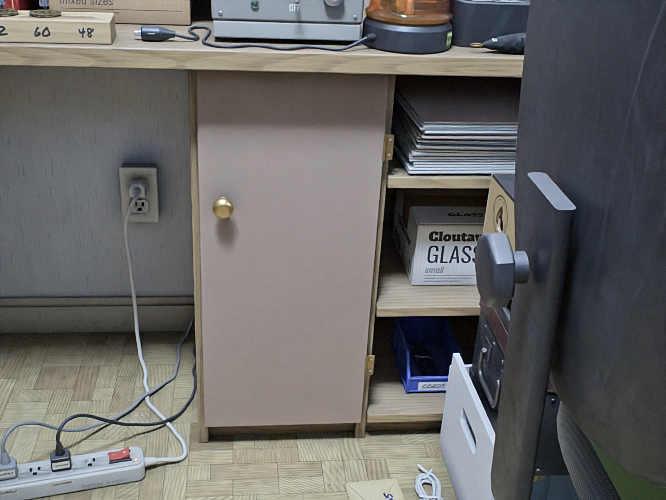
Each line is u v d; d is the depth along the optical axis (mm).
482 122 1200
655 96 433
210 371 1341
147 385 1561
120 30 1134
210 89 1131
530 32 650
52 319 1706
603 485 696
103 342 1698
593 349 530
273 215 1227
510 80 1435
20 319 1698
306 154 1189
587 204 524
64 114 1522
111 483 1317
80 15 1064
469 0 1123
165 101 1532
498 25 1136
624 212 479
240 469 1372
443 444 1420
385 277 1425
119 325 1730
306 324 1320
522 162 685
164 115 1543
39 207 1599
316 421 1411
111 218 1626
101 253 1658
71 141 1547
